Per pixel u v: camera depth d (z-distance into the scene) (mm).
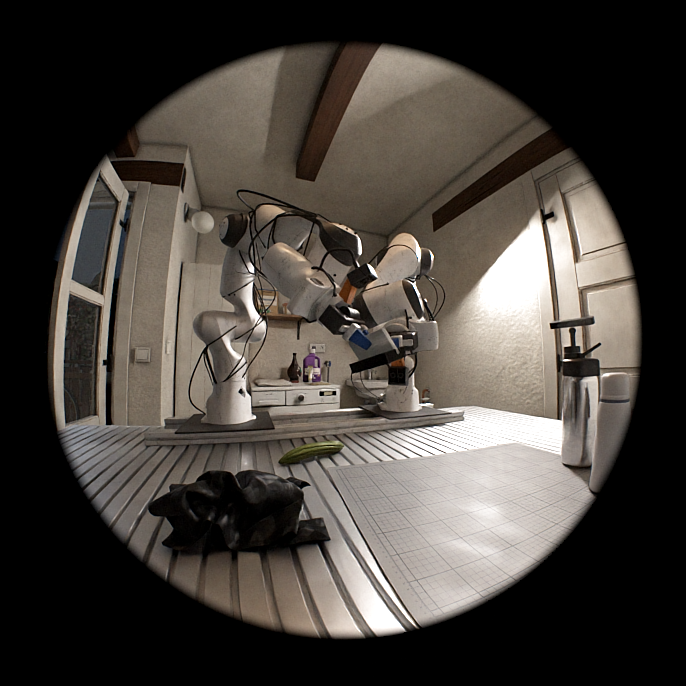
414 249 802
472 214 1733
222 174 1824
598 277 1009
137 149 1383
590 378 512
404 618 207
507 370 1472
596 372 512
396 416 985
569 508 356
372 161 1736
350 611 230
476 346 1699
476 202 1693
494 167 1534
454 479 527
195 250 2140
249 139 1510
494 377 1556
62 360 878
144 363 1353
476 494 456
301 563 295
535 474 514
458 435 870
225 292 865
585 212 1042
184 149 1500
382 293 656
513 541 307
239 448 773
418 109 1295
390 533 355
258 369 2279
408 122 1392
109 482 460
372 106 1292
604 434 381
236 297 872
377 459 685
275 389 1688
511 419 1071
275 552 314
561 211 1157
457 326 1866
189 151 1558
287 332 2394
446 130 1429
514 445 722
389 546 325
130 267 1349
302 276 477
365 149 1624
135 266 1360
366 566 294
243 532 349
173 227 1456
